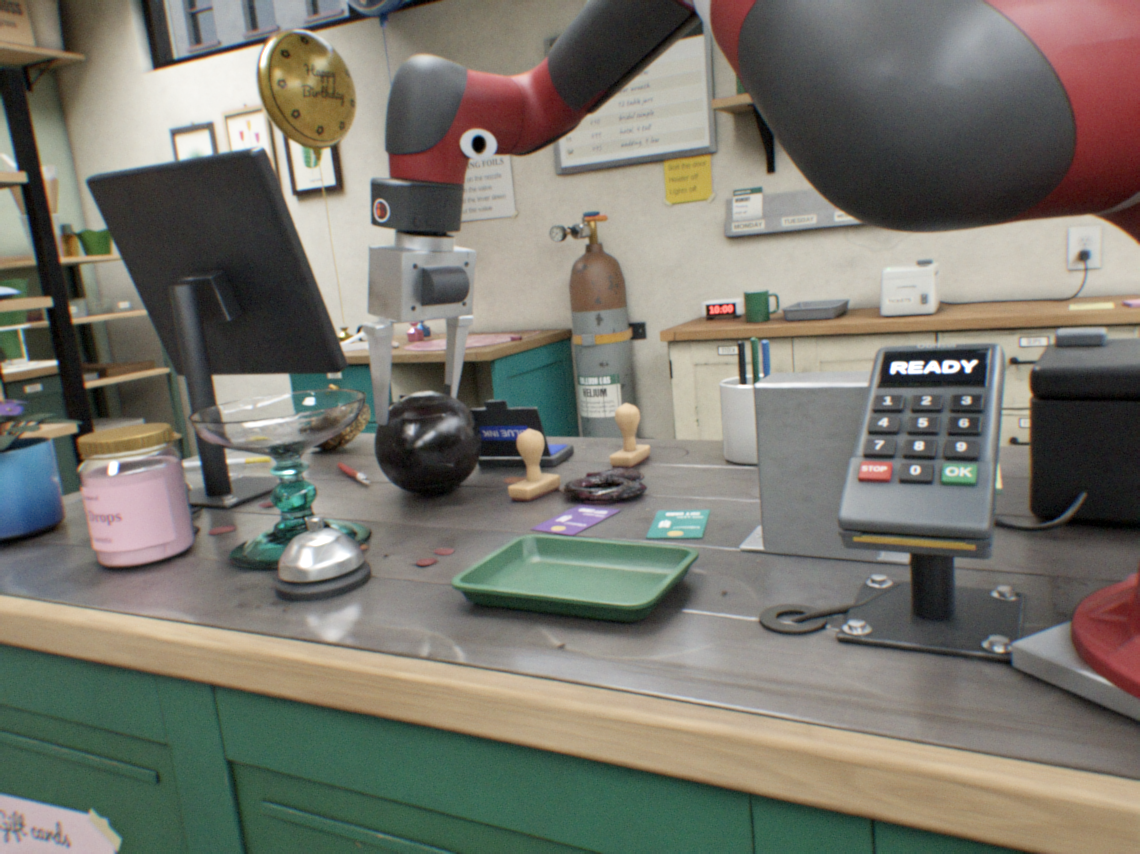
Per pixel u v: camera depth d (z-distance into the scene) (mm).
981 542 535
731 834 566
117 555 921
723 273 3195
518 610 724
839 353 2701
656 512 945
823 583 724
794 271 3083
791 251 3074
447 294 1027
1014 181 443
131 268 1220
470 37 3450
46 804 937
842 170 454
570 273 3467
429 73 957
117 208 1173
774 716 541
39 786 936
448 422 1048
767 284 3134
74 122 4530
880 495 567
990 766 474
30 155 2254
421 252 1006
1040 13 426
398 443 1038
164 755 828
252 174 1052
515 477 1137
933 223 464
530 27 3332
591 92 981
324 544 802
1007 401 2526
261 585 840
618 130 3252
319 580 796
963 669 573
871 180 446
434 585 796
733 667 600
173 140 4227
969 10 420
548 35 3307
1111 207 506
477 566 769
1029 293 2784
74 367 2357
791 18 462
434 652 663
